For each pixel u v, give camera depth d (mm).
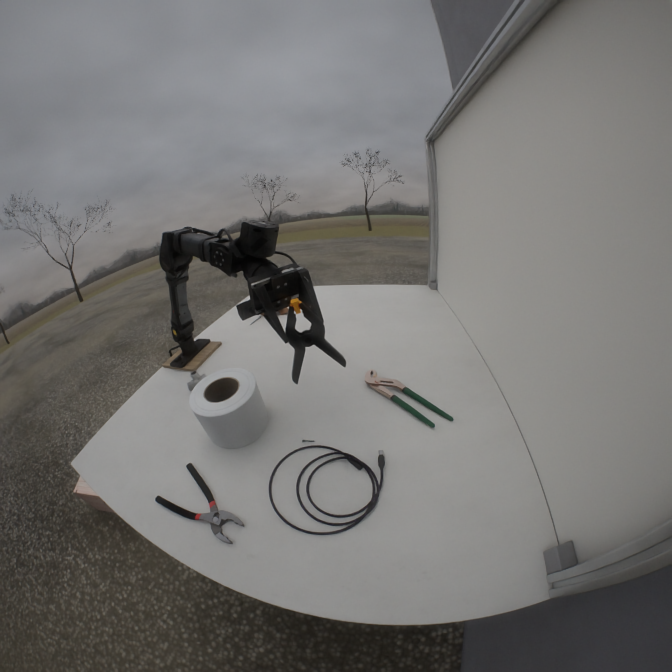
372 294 1145
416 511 280
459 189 643
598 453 140
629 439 96
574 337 223
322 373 627
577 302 213
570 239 207
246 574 206
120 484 309
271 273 381
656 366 74
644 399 86
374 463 374
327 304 1077
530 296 348
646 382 86
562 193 194
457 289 822
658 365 71
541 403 300
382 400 514
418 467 351
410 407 465
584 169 130
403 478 338
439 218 963
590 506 120
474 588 147
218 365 708
